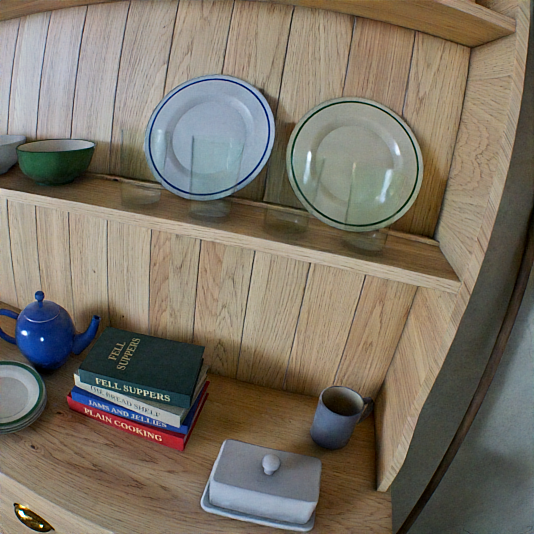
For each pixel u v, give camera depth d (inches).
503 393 29.27
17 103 26.11
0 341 28.93
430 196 23.88
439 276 18.55
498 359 25.13
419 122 22.33
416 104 21.95
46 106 25.86
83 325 32.76
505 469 32.61
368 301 27.25
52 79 24.97
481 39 16.89
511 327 24.45
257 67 22.82
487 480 33.54
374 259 19.19
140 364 24.65
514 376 28.54
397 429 22.66
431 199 23.94
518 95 14.34
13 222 30.31
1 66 25.05
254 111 23.04
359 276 26.70
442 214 23.58
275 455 20.16
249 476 19.72
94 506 18.04
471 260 17.69
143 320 31.19
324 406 25.02
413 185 21.96
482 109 18.03
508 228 24.27
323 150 23.01
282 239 19.68
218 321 29.91
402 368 25.46
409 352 24.81
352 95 22.52
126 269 29.71
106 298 31.11
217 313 29.66
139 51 23.42
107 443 22.86
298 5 20.68
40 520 19.83
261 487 19.10
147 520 18.21
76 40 23.59
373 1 16.54
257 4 21.21
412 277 18.71
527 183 22.80
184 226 19.79
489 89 17.02
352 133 22.89
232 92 23.23
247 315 29.27
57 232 29.72
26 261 31.54
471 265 17.76
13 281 32.80
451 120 21.85
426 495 28.94
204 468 22.83
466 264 18.18
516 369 28.28
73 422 23.65
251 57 22.63
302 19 21.19
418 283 18.76
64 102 25.54
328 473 23.77
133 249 28.95
